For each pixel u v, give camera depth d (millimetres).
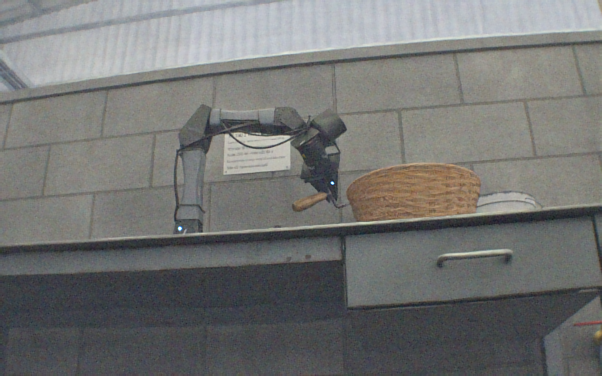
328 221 1848
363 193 1229
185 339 1773
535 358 1602
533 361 1600
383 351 1677
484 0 10088
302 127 1598
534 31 9577
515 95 1913
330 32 10279
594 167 1781
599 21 9612
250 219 1888
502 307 1111
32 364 1810
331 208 1862
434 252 1094
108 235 1940
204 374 1725
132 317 1713
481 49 1990
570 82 1901
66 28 11128
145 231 1926
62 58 11008
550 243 1065
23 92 2208
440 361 1642
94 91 2170
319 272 1384
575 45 1950
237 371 1715
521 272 1054
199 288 1509
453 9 10104
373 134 1935
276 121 1612
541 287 1038
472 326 1288
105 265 1185
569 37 1948
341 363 1682
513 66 1954
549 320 1275
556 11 9806
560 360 1488
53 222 1990
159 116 2083
